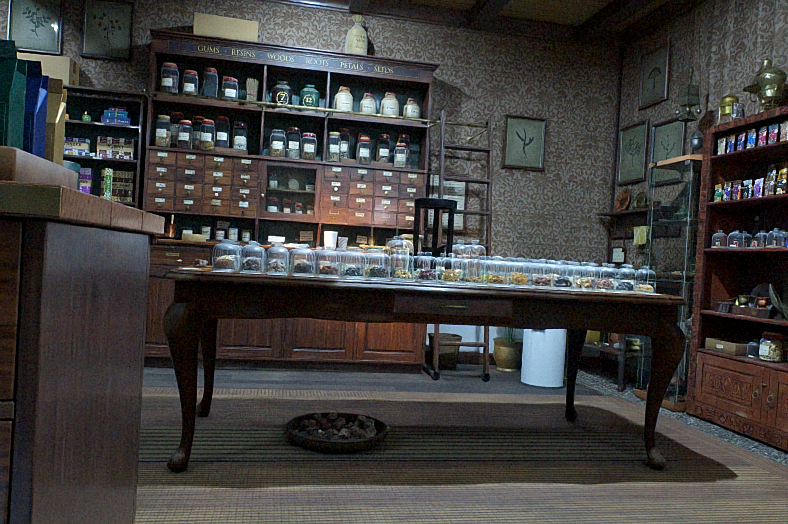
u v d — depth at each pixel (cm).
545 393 424.6
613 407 391.1
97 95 448.8
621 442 310.2
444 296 251.0
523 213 534.5
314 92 477.3
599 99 545.4
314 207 477.1
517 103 531.3
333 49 501.2
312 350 449.5
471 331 528.3
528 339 448.1
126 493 123.3
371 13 504.6
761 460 295.0
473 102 524.0
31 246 72.1
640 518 216.3
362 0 474.6
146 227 117.9
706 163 383.1
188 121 459.7
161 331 429.9
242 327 440.0
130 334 118.7
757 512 228.4
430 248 289.3
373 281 240.3
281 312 239.6
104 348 100.5
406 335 462.3
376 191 485.5
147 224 118.7
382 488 229.9
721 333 389.9
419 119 468.3
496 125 528.2
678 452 300.0
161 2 475.7
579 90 541.6
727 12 414.3
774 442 319.5
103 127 458.5
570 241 542.8
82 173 459.1
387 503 216.1
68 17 464.0
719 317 389.4
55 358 77.7
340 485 230.4
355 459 259.7
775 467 285.2
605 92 546.1
